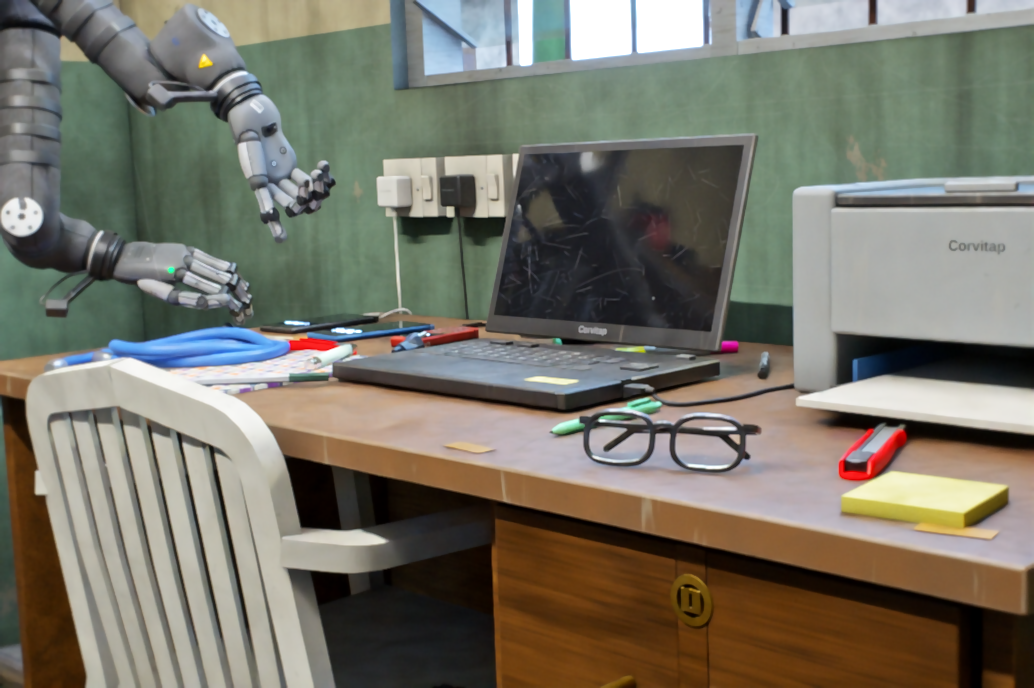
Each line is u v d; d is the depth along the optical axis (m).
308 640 1.163
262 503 1.141
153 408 1.215
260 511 1.147
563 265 1.494
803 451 0.996
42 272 2.520
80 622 1.467
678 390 1.276
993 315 1.070
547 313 1.496
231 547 1.871
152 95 1.523
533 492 0.960
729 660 0.868
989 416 0.992
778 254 1.603
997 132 1.399
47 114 1.648
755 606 0.848
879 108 1.489
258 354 1.533
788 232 1.590
